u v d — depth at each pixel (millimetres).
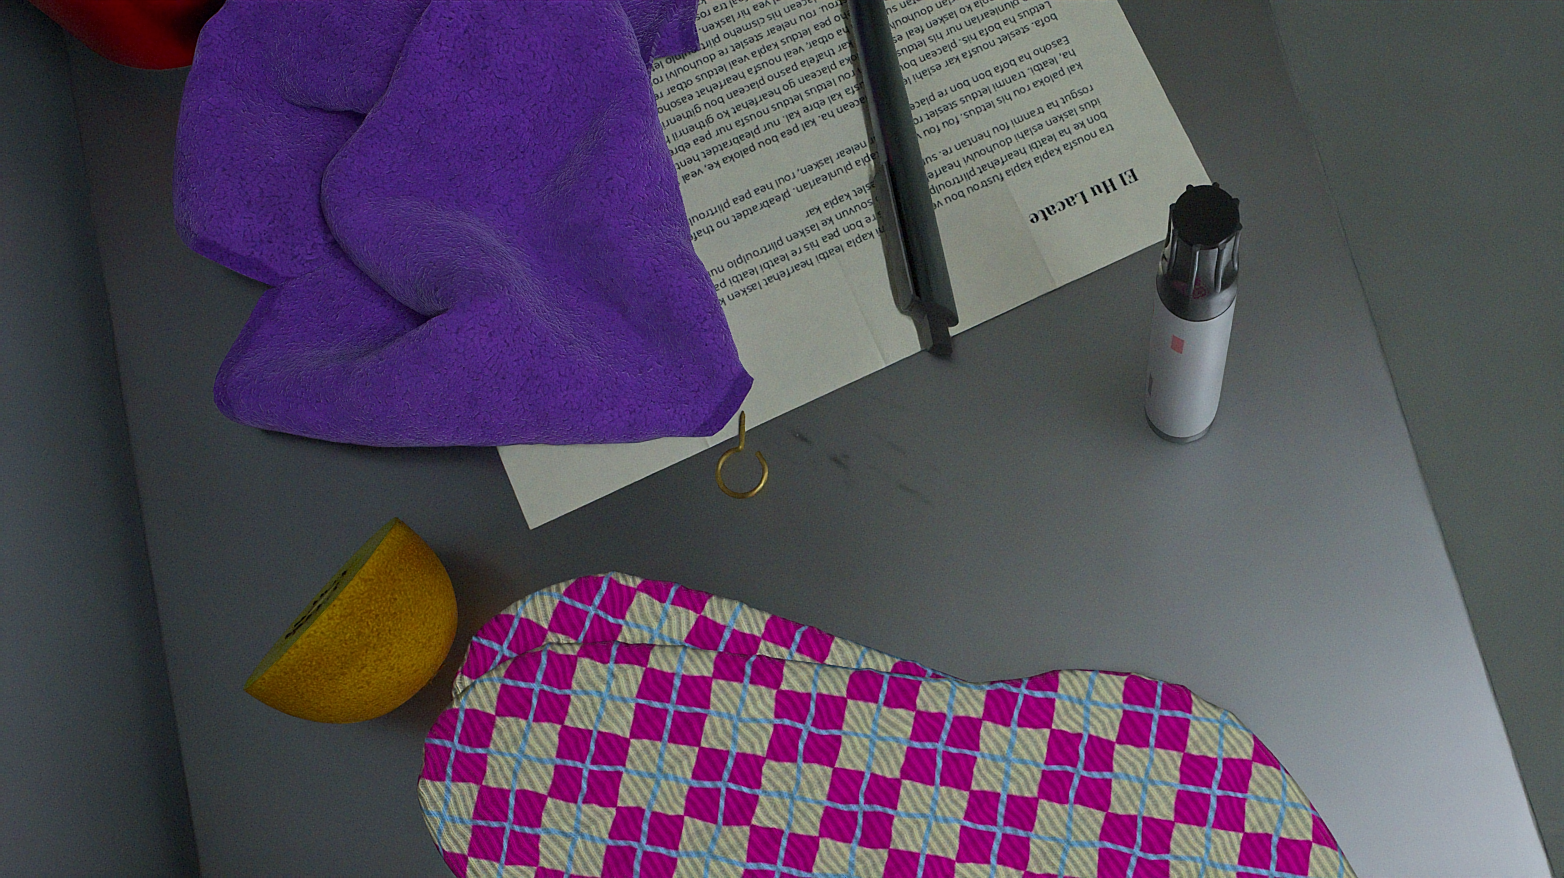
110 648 408
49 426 408
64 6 402
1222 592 423
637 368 422
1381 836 411
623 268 417
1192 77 452
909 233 428
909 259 428
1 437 387
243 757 410
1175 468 430
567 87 418
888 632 419
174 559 420
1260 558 425
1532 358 1393
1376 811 412
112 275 435
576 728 406
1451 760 415
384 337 422
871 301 436
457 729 406
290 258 430
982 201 443
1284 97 452
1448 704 418
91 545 412
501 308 400
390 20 424
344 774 410
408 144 407
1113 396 433
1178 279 319
